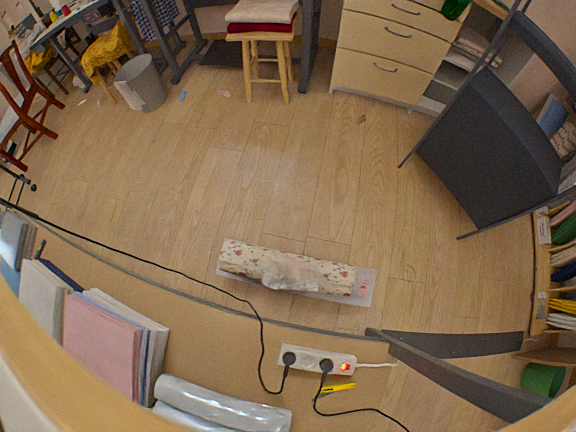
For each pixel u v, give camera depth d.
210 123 1.128
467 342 0.770
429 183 1.014
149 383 0.484
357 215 0.970
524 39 0.233
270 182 1.019
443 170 0.804
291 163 1.047
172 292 0.652
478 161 0.623
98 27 1.023
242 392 0.545
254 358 0.579
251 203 0.991
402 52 0.783
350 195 0.997
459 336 0.788
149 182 1.033
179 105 1.182
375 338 0.617
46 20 0.720
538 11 0.351
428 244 0.926
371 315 0.846
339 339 0.593
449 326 0.810
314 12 0.981
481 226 0.757
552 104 0.748
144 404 0.452
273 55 1.299
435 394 0.711
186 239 0.947
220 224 0.965
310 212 0.976
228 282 0.893
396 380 0.753
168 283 0.889
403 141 1.086
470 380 0.234
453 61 0.730
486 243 0.916
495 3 0.405
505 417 0.124
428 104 1.078
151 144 1.103
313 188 1.009
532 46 0.225
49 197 1.032
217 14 1.168
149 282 0.660
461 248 0.915
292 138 1.088
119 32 0.789
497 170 0.564
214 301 0.870
